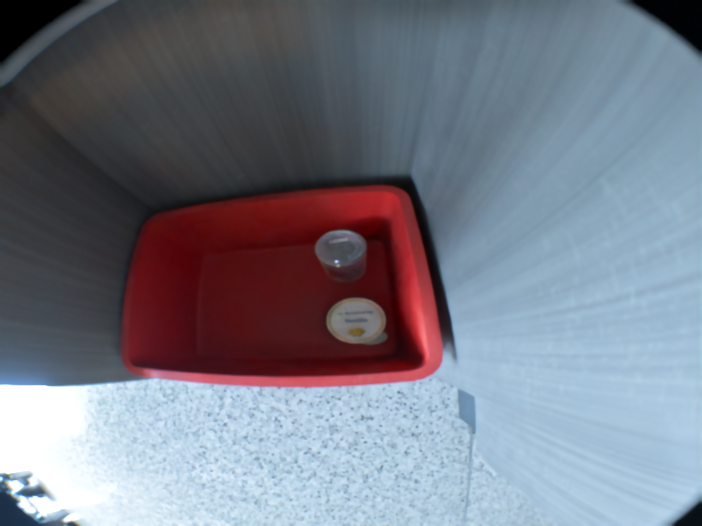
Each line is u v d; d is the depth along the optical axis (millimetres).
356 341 373
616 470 74
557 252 107
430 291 288
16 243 120
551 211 105
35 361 126
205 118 211
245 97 192
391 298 461
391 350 428
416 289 299
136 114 168
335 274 425
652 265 53
